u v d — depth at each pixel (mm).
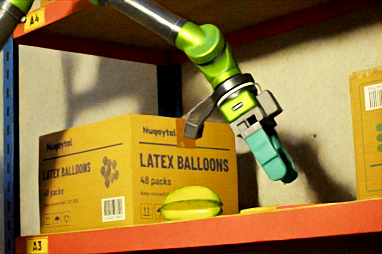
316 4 1820
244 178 1951
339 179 1749
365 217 1143
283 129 1878
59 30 1952
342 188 1741
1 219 2675
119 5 1417
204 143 1728
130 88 2294
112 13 1840
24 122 2673
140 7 1403
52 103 2566
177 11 1841
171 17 1391
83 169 1717
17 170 1867
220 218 1349
